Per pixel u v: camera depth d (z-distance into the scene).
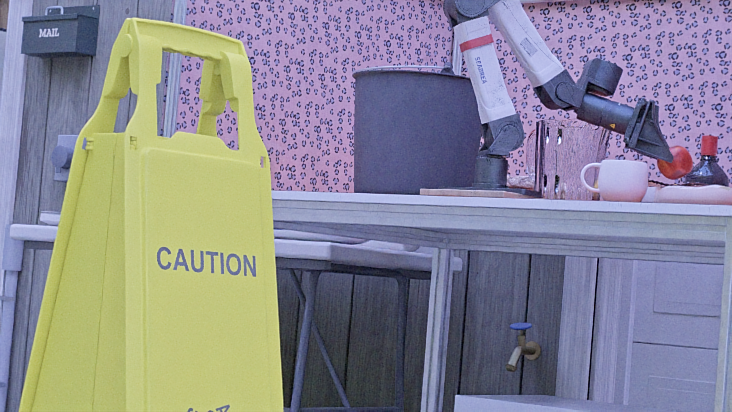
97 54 5.608
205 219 2.132
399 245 4.438
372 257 4.224
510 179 3.750
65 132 5.671
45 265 5.671
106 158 2.133
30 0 5.824
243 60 2.242
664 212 2.750
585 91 3.108
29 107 5.796
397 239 4.094
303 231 3.846
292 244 4.154
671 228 2.761
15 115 5.806
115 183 2.114
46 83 5.753
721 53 3.889
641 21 4.031
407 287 4.734
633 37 4.040
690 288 4.337
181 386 2.059
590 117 3.129
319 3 3.910
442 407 4.620
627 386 4.415
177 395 2.052
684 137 3.929
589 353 4.343
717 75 3.889
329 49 3.947
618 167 2.914
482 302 4.570
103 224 2.125
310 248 4.117
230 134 3.688
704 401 4.283
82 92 5.637
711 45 3.904
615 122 3.113
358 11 4.029
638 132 3.068
